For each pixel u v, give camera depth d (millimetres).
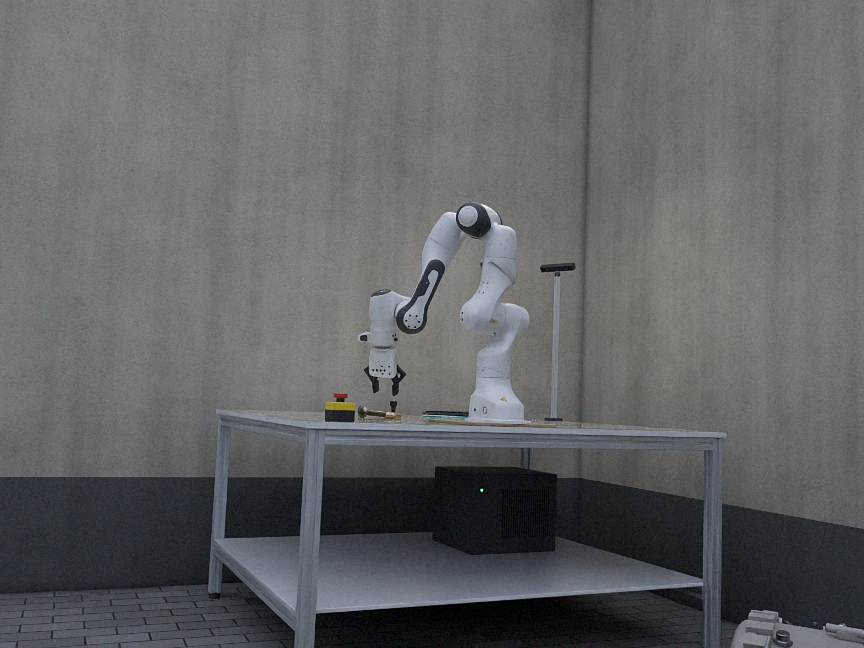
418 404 4070
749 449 3321
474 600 2545
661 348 3860
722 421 3469
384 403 4002
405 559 3119
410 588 2644
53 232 3486
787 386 3169
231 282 3758
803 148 3180
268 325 3810
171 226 3672
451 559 3155
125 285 3582
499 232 2723
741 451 3360
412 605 2460
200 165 3738
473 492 3281
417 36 4197
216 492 3411
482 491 3298
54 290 3473
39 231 3465
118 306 3566
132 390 3566
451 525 3424
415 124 4161
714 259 3581
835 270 3006
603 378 4260
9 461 3367
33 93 3490
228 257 3760
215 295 3727
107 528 3492
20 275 3427
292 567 2893
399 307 2827
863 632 1118
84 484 3469
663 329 3856
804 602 3027
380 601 2460
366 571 2876
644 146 4086
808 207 3138
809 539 3026
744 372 3375
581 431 2681
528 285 4352
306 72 3959
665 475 3771
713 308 3565
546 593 2652
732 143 3531
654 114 4032
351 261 3984
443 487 3515
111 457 3516
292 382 3836
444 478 3513
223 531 3413
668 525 3729
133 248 3605
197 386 3671
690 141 3777
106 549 3485
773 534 3180
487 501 3304
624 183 4215
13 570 3347
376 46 4107
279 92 3901
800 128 3200
